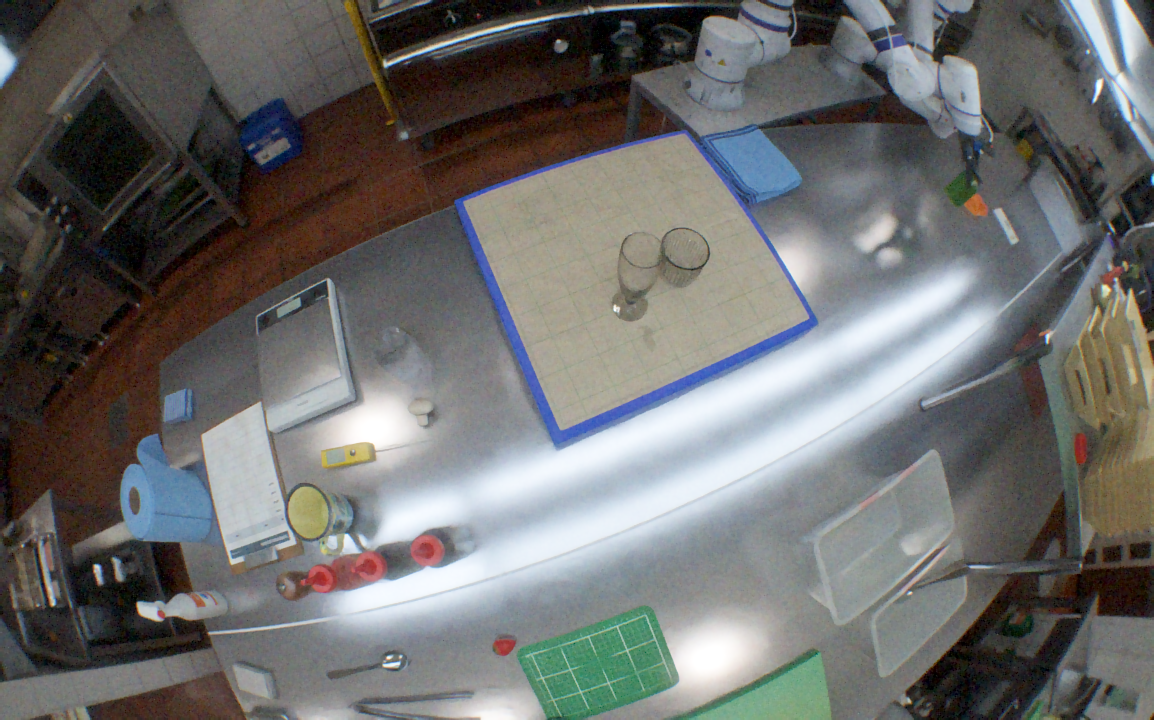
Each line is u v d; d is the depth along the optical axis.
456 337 0.826
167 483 0.618
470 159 1.950
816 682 0.609
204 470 0.768
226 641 0.661
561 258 0.805
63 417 1.694
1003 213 0.917
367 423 0.789
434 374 0.809
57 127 0.483
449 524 0.740
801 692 0.606
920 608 0.594
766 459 0.752
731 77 1.025
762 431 0.765
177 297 1.852
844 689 0.611
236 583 0.702
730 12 1.504
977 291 0.835
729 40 0.891
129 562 1.239
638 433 0.772
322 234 1.878
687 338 0.760
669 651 0.667
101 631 1.086
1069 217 0.766
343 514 0.687
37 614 0.510
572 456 0.765
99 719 0.434
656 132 1.972
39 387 1.450
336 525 0.661
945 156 0.979
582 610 0.696
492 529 0.736
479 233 0.825
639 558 0.717
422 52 1.349
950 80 0.508
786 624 0.668
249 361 0.830
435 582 0.713
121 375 1.747
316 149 2.050
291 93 1.939
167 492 0.606
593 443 0.770
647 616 0.687
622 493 0.747
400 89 1.537
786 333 0.759
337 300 0.857
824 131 0.967
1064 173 1.111
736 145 0.916
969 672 0.954
